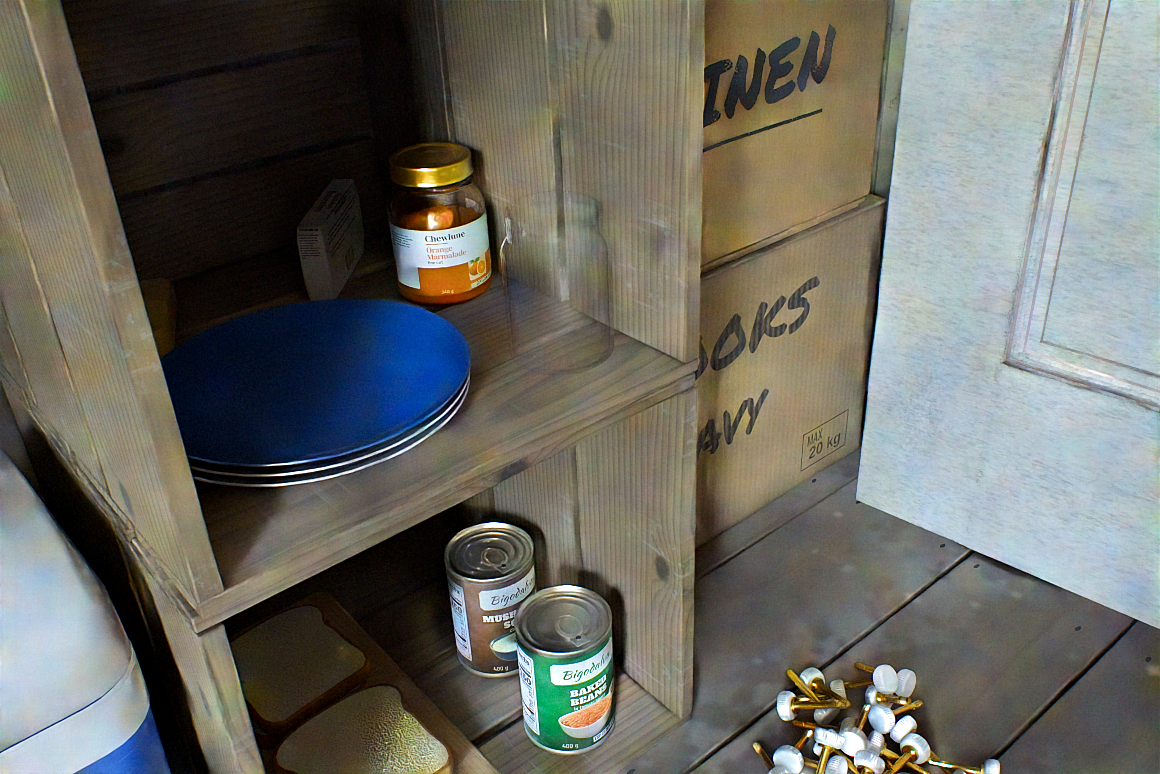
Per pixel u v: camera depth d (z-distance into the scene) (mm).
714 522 1089
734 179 912
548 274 804
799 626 987
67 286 496
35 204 486
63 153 415
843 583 1035
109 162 795
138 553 592
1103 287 877
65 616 547
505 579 881
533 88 736
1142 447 897
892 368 1035
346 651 910
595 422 681
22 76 420
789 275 1016
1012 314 932
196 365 693
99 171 424
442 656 965
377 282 852
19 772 545
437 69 819
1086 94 822
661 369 714
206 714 608
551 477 909
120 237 439
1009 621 982
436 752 813
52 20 394
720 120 873
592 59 679
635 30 640
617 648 926
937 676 928
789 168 956
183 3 788
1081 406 919
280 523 586
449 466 627
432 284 794
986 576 1035
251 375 692
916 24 881
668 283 701
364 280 856
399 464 631
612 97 677
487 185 824
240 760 590
